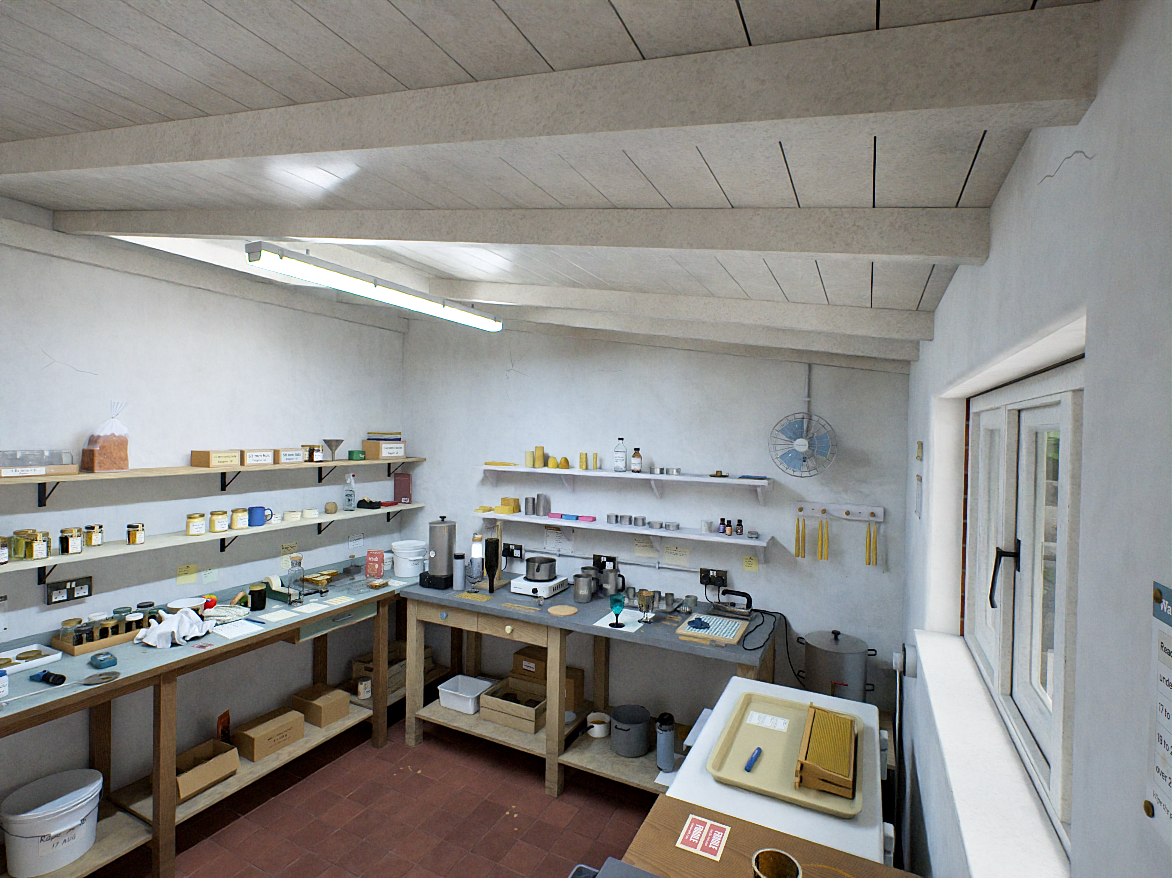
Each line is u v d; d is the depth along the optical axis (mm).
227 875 2274
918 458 2008
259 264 1669
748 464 2979
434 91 793
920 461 1963
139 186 1661
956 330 1217
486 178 1131
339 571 3593
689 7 557
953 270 1247
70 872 2026
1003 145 715
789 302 1838
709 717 1937
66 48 855
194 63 838
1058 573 887
